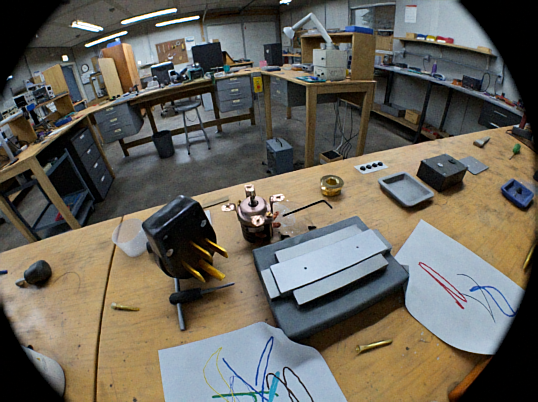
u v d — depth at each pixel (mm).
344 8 3247
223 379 148
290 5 4961
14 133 1225
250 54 6334
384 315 178
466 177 338
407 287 195
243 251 260
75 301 204
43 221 1418
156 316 196
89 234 300
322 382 140
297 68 1969
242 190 359
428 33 1994
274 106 3961
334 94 1919
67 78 4299
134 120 2122
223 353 167
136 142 2708
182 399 133
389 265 190
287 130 2901
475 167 361
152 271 242
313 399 130
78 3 1951
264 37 6092
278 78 1863
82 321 184
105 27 3895
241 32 5800
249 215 239
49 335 163
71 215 1340
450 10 1526
